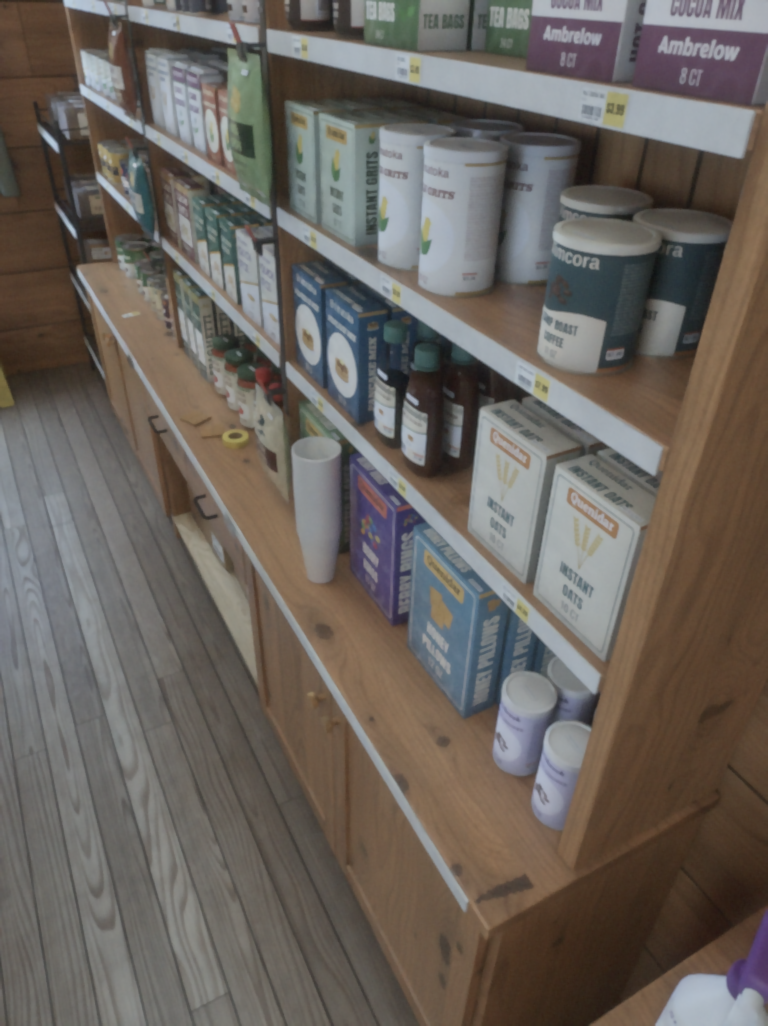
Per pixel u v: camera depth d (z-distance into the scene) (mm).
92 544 2789
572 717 1135
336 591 1497
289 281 1442
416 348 1084
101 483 3124
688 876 1268
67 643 2376
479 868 1035
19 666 2292
